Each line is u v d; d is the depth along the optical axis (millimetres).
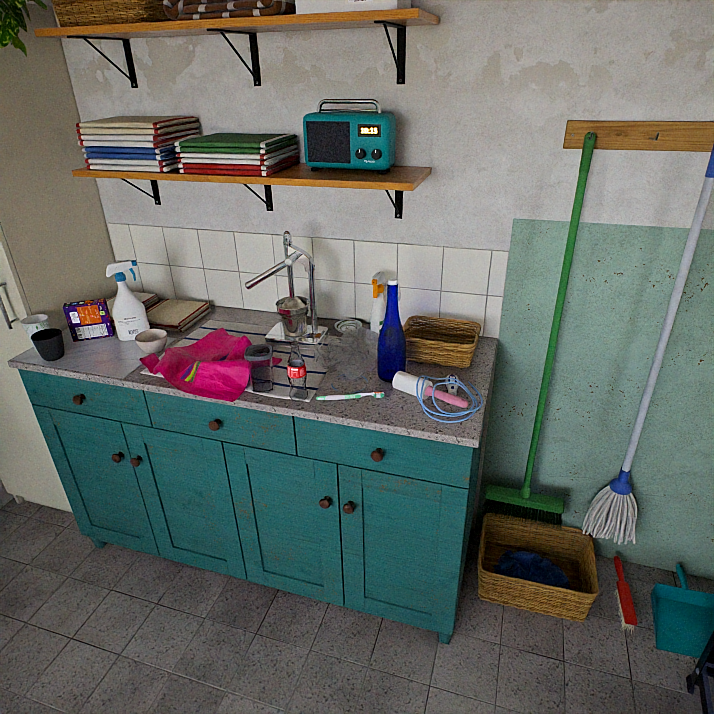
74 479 1928
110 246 2071
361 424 1376
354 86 1537
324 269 1839
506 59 1393
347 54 1503
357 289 1837
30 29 1633
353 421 1379
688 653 1724
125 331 1781
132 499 1872
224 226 1888
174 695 1644
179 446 1659
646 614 1852
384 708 1599
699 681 1567
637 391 1713
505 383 1843
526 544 2072
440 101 1488
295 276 1887
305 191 1734
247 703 1619
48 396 1740
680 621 1821
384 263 1761
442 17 1392
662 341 1540
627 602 1815
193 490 1756
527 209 1553
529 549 2079
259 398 1474
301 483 1582
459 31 1395
